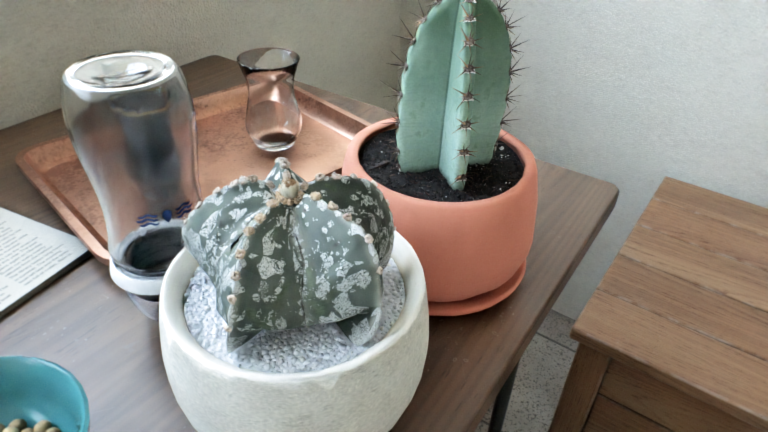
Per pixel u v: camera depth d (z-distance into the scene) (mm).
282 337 287
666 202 1023
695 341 751
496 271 396
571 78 1152
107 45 771
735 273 867
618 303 804
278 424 267
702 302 812
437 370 383
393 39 1329
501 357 394
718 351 738
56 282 438
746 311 801
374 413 285
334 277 261
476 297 428
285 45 1047
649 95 1079
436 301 409
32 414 325
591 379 813
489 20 356
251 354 278
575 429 879
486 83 380
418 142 396
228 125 656
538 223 524
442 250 376
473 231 372
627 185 1187
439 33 358
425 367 384
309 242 266
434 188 393
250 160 594
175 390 292
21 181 549
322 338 287
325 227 263
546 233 512
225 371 257
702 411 738
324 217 264
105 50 771
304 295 264
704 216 990
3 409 325
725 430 731
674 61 1027
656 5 1003
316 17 1088
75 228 460
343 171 417
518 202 381
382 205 313
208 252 281
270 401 260
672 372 707
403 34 1338
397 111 1456
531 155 424
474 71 345
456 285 391
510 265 403
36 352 383
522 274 444
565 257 485
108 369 373
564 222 527
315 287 263
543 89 1198
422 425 348
